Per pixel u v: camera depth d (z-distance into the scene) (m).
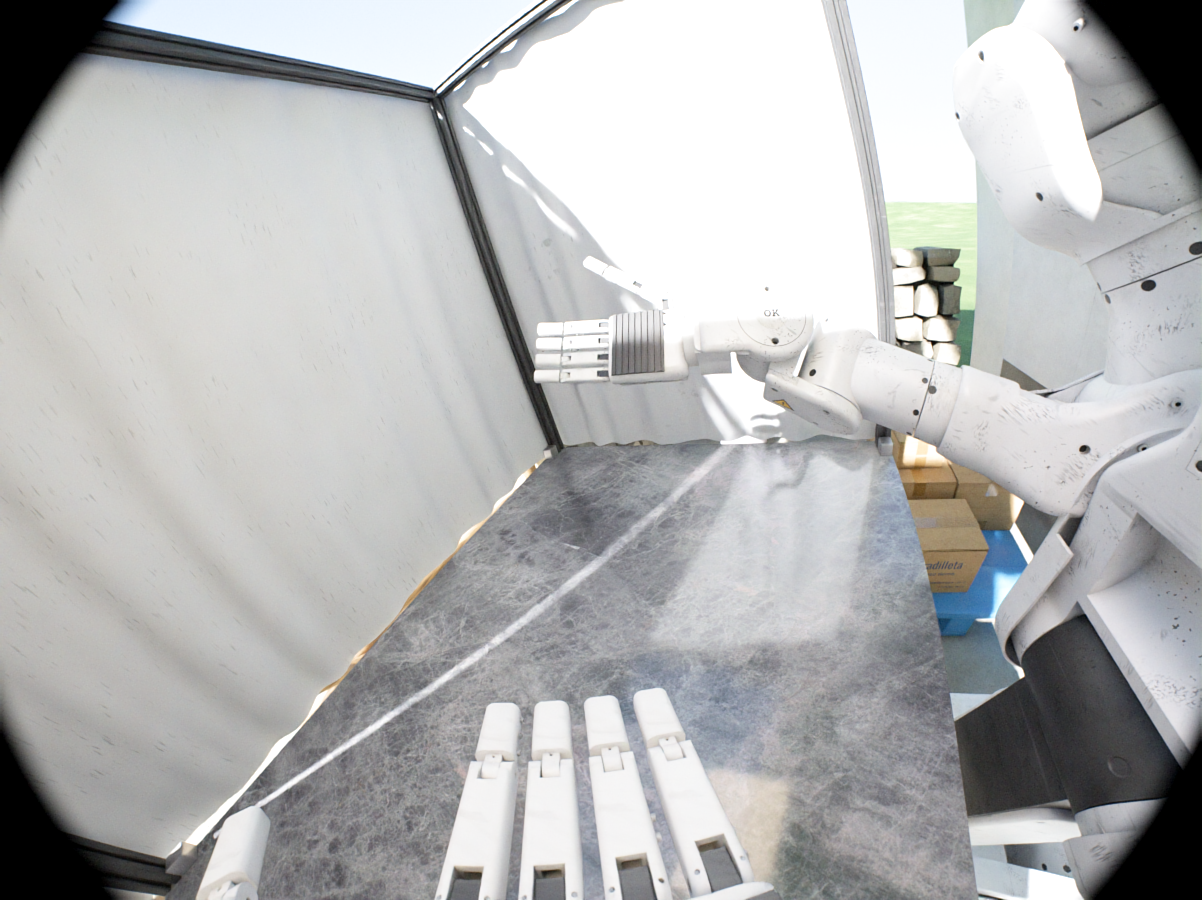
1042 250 0.632
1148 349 0.094
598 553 0.627
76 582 0.184
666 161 0.539
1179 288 0.073
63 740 0.141
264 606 0.386
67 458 0.185
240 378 0.371
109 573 0.211
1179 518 0.064
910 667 0.274
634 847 0.057
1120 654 0.087
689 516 0.641
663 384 0.812
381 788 0.298
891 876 0.134
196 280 0.295
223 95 0.259
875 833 0.165
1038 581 0.154
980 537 0.714
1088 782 0.079
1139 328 0.097
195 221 0.278
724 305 0.308
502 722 0.109
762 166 0.477
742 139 0.456
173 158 0.233
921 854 0.137
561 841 0.059
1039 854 0.207
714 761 0.279
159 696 0.234
